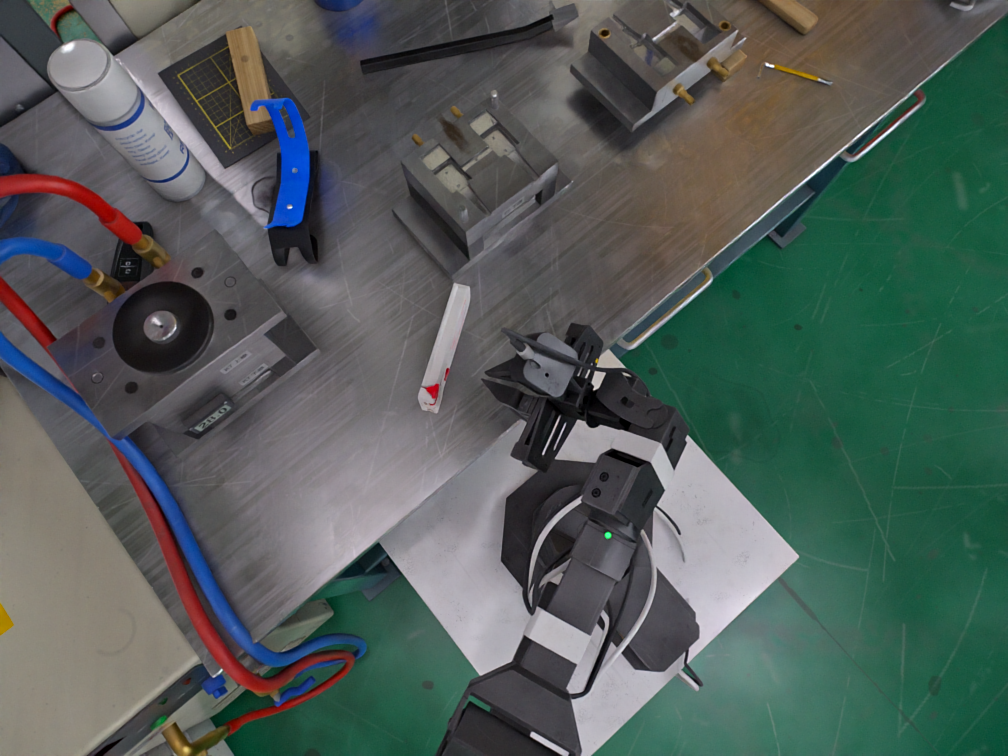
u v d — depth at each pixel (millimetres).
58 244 651
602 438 961
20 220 864
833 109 899
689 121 896
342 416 795
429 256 848
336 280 840
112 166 883
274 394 802
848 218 1740
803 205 1574
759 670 1462
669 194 868
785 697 1448
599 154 884
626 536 565
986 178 1767
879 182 1766
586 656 886
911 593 1501
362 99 908
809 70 915
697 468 949
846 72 914
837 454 1582
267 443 787
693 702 1446
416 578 913
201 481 776
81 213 866
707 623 896
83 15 873
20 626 812
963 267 1702
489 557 919
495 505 937
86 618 814
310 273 843
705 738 1428
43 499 851
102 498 772
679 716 1439
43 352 818
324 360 813
